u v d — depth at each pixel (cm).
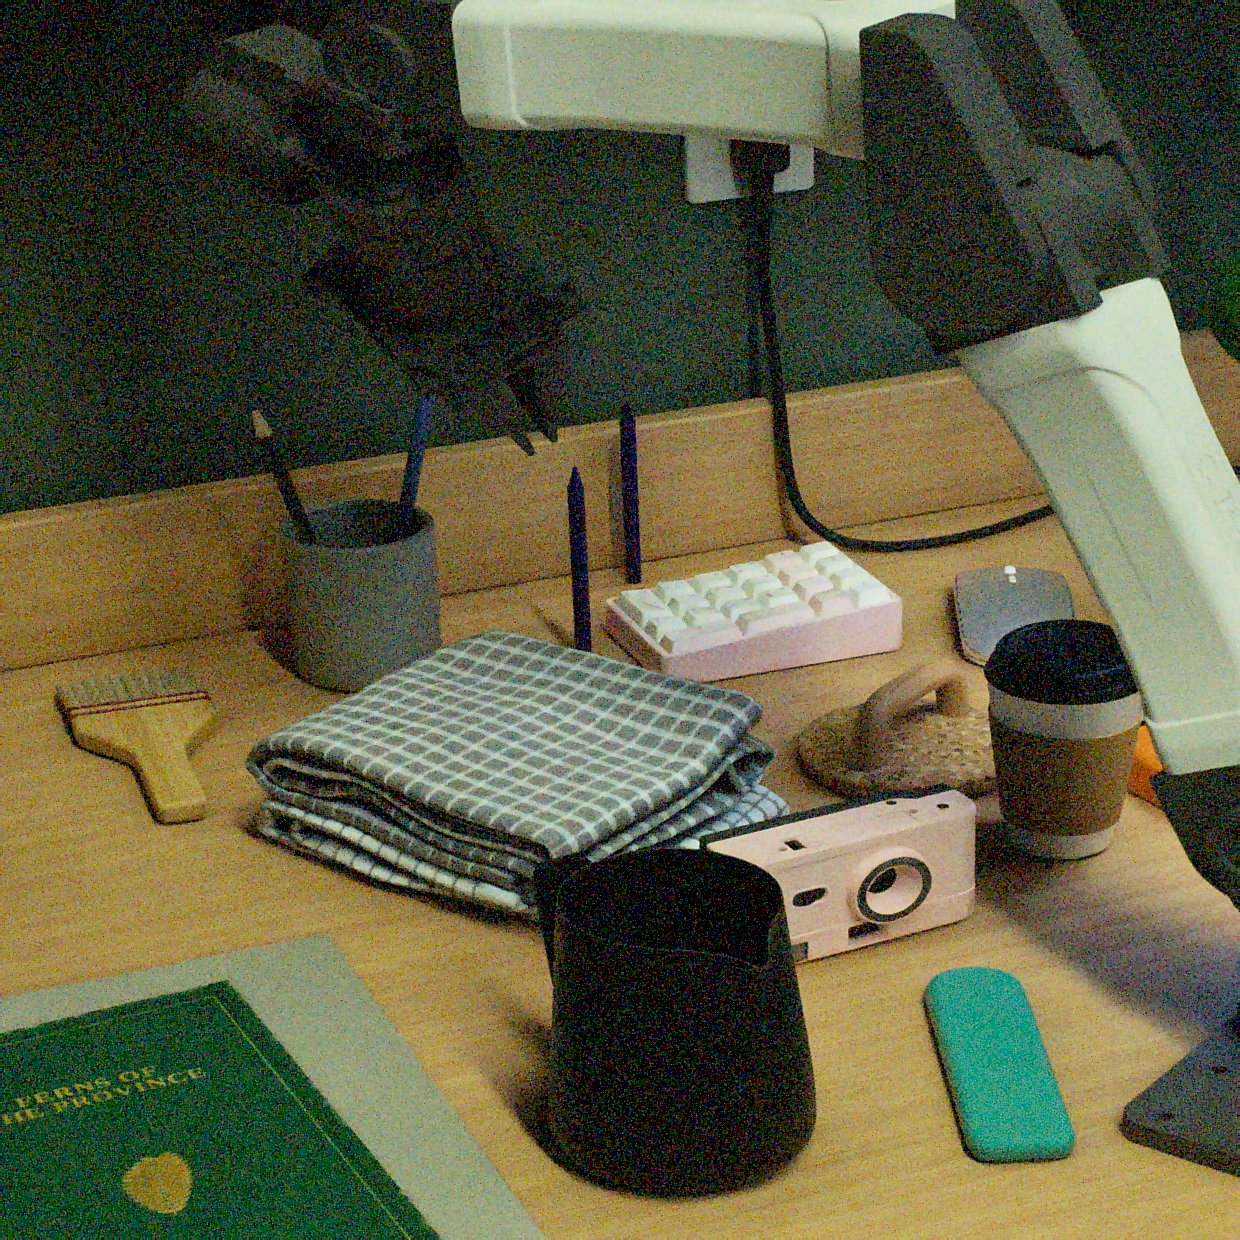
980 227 107.1
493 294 132.6
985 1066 117.0
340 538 155.0
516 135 157.0
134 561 155.9
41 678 155.2
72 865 136.4
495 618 160.7
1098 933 128.3
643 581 164.9
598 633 158.6
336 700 151.8
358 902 132.5
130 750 144.7
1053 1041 120.5
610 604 157.2
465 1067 119.8
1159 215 173.6
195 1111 116.5
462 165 125.3
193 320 154.9
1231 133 173.0
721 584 157.5
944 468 171.7
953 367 173.0
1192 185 173.5
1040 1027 121.5
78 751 147.2
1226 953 126.5
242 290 155.2
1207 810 113.7
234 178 128.8
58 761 146.2
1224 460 112.7
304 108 125.4
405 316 132.0
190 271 153.7
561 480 163.0
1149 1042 120.2
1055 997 123.6
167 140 150.3
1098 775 131.4
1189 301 177.0
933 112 106.1
